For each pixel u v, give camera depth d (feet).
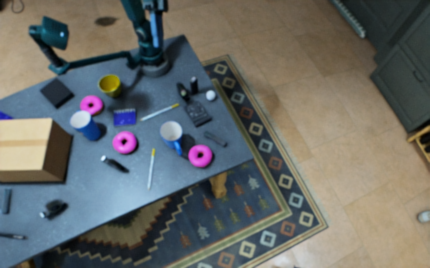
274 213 5.929
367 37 7.824
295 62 7.117
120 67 3.472
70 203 2.949
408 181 6.701
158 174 3.181
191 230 5.585
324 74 7.161
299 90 6.882
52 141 2.717
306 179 6.258
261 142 6.311
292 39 7.337
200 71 3.623
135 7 2.538
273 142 6.357
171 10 7.019
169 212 5.610
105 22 6.623
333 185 6.329
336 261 5.883
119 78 3.427
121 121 3.244
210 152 3.222
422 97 6.053
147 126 3.311
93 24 6.561
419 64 5.668
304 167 6.332
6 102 3.123
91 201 2.991
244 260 5.589
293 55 7.175
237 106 6.464
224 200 5.840
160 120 3.355
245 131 6.323
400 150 6.909
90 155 3.118
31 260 4.703
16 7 6.401
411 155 6.931
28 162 2.534
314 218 6.035
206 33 6.952
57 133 2.807
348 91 7.137
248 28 7.209
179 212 5.640
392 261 6.081
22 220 2.819
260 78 6.799
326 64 7.274
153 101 3.408
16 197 2.867
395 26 6.724
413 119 6.625
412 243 6.277
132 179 3.121
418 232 6.378
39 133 2.619
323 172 6.376
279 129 6.490
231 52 6.892
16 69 5.931
